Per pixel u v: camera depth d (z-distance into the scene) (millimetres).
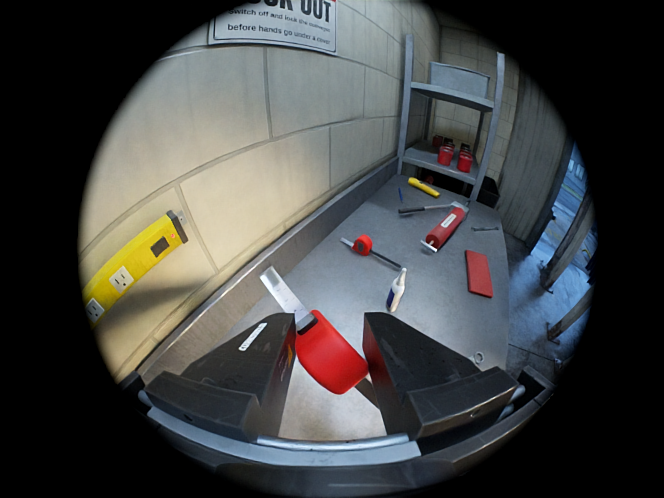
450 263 538
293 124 376
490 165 1669
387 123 781
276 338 82
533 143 1325
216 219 317
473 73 524
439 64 589
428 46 875
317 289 478
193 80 163
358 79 476
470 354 332
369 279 501
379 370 71
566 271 1544
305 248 542
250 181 352
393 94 717
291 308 142
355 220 690
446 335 375
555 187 1317
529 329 1115
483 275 483
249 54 205
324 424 253
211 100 207
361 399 289
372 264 539
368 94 558
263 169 366
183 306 299
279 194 435
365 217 704
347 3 250
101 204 121
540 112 1027
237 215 357
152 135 157
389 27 441
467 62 1105
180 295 288
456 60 1159
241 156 309
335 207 598
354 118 556
